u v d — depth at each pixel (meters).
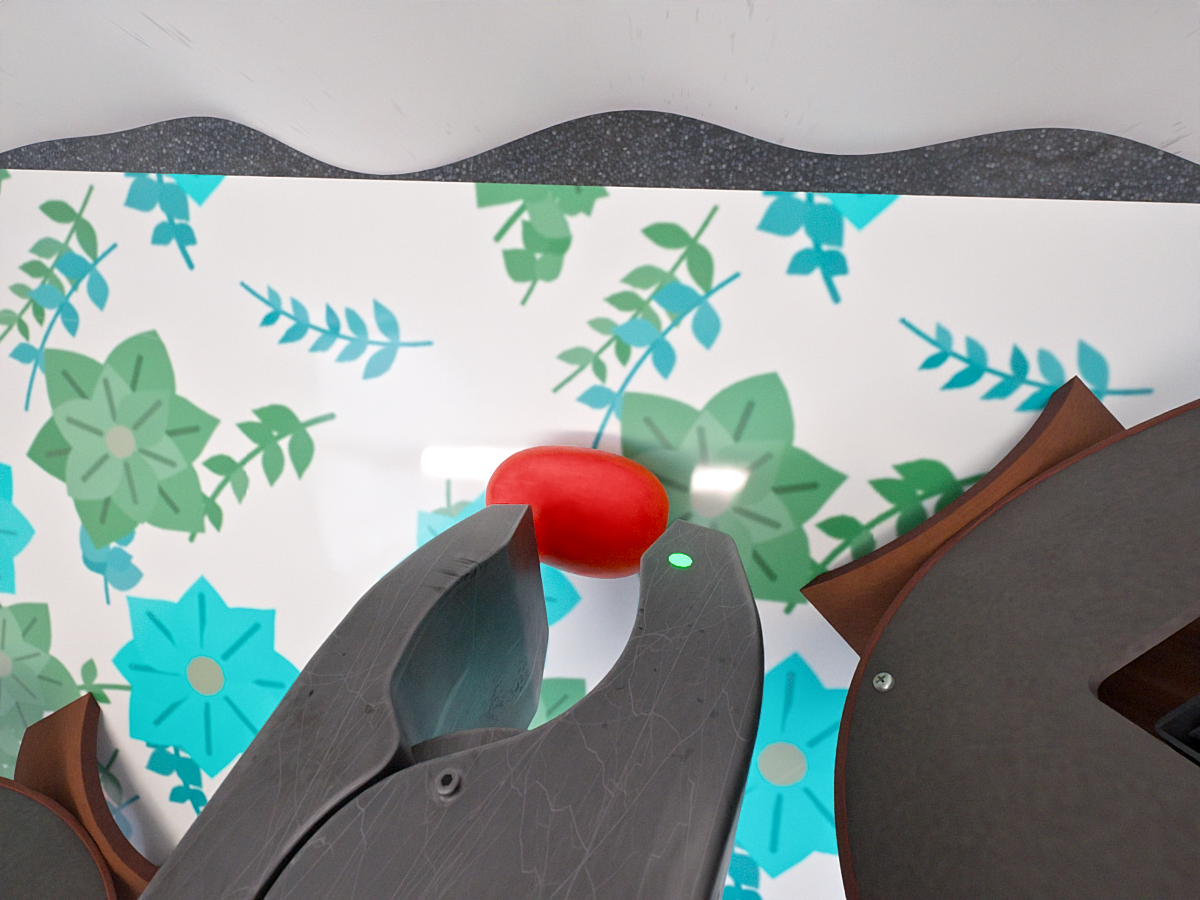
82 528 0.241
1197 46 0.133
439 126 0.177
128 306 0.225
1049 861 0.085
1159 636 0.102
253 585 0.233
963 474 0.190
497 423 0.210
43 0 0.147
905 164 0.812
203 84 0.163
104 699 0.251
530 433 0.209
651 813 0.063
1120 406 0.181
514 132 0.192
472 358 0.209
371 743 0.072
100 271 0.225
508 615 0.127
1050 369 0.183
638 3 0.137
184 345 0.224
